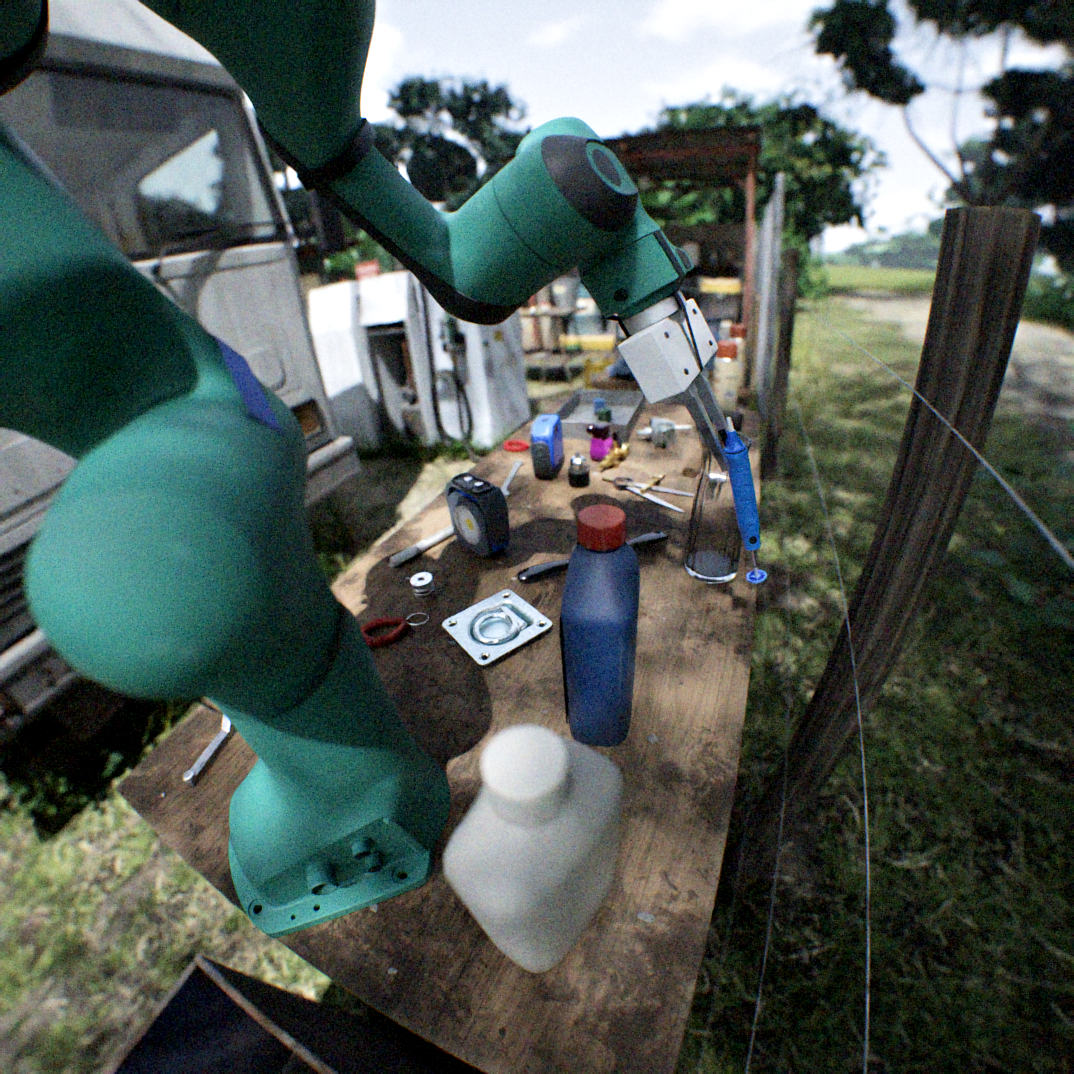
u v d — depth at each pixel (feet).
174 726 4.921
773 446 8.468
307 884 1.039
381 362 11.358
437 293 1.162
